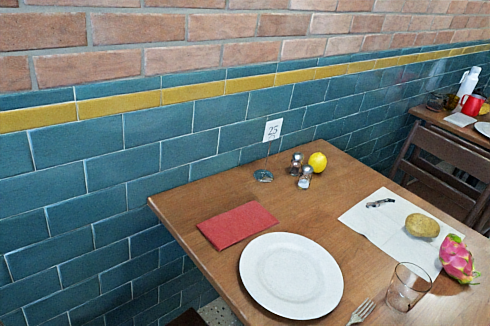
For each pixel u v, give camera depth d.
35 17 0.609
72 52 0.679
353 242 0.946
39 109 0.688
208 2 0.813
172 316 1.412
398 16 1.392
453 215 1.619
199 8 0.809
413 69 1.728
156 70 0.814
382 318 0.754
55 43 0.650
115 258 1.035
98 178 0.857
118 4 0.688
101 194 0.887
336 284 0.792
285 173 1.189
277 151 1.308
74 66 0.691
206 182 1.082
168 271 1.239
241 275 0.774
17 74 0.635
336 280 0.801
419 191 1.754
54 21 0.631
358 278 0.840
